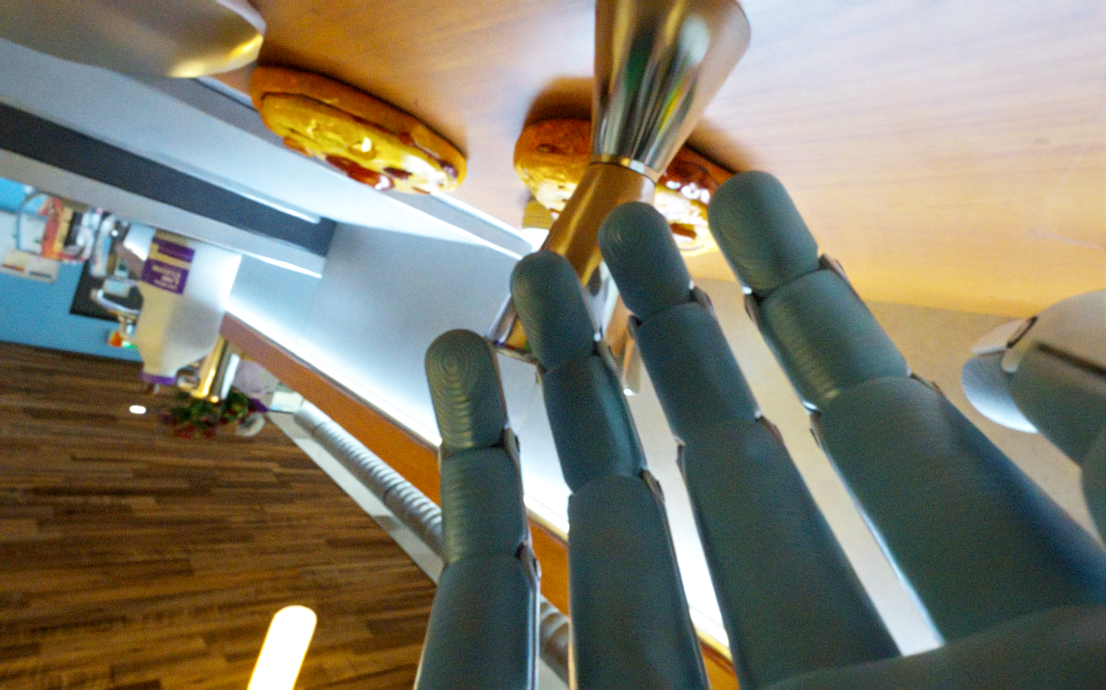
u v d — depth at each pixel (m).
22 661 2.225
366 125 0.267
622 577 0.077
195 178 0.857
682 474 0.101
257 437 5.269
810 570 0.070
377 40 0.210
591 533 0.086
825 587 0.068
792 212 0.098
